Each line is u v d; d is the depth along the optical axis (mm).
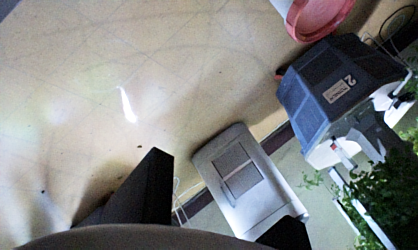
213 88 2245
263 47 2187
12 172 1943
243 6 1868
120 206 78
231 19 1894
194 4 1710
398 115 2496
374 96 2051
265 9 1960
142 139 2278
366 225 2029
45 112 1754
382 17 2579
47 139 1890
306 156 2241
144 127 2200
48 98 1702
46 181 2130
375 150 2193
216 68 2121
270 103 2705
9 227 2283
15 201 2128
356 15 2408
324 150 2301
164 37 1768
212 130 2593
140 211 68
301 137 2285
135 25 1638
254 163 2510
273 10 1995
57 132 1888
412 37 2833
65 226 2588
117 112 1993
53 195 2259
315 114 2154
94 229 51
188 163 2772
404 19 2747
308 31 1823
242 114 2629
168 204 69
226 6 1813
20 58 1489
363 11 2413
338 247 2738
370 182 1734
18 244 2469
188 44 1877
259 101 2611
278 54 2310
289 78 2324
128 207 74
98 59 1677
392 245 1781
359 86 2054
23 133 1784
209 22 1836
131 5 1555
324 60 2220
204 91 2224
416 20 2840
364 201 1771
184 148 2589
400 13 2656
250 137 2605
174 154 2583
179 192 3054
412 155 2152
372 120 2222
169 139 2419
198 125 2462
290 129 3069
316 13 1755
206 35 1892
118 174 2431
